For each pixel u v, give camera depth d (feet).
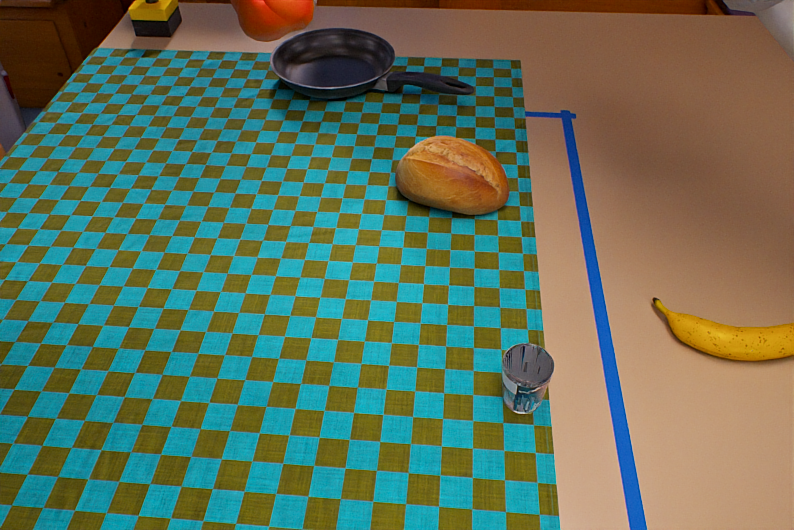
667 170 3.223
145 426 2.273
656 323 2.559
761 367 2.408
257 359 2.463
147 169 3.287
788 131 3.435
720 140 3.389
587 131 3.463
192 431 2.256
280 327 2.569
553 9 5.837
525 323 2.563
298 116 3.597
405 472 2.139
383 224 2.975
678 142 3.382
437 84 3.483
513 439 2.216
